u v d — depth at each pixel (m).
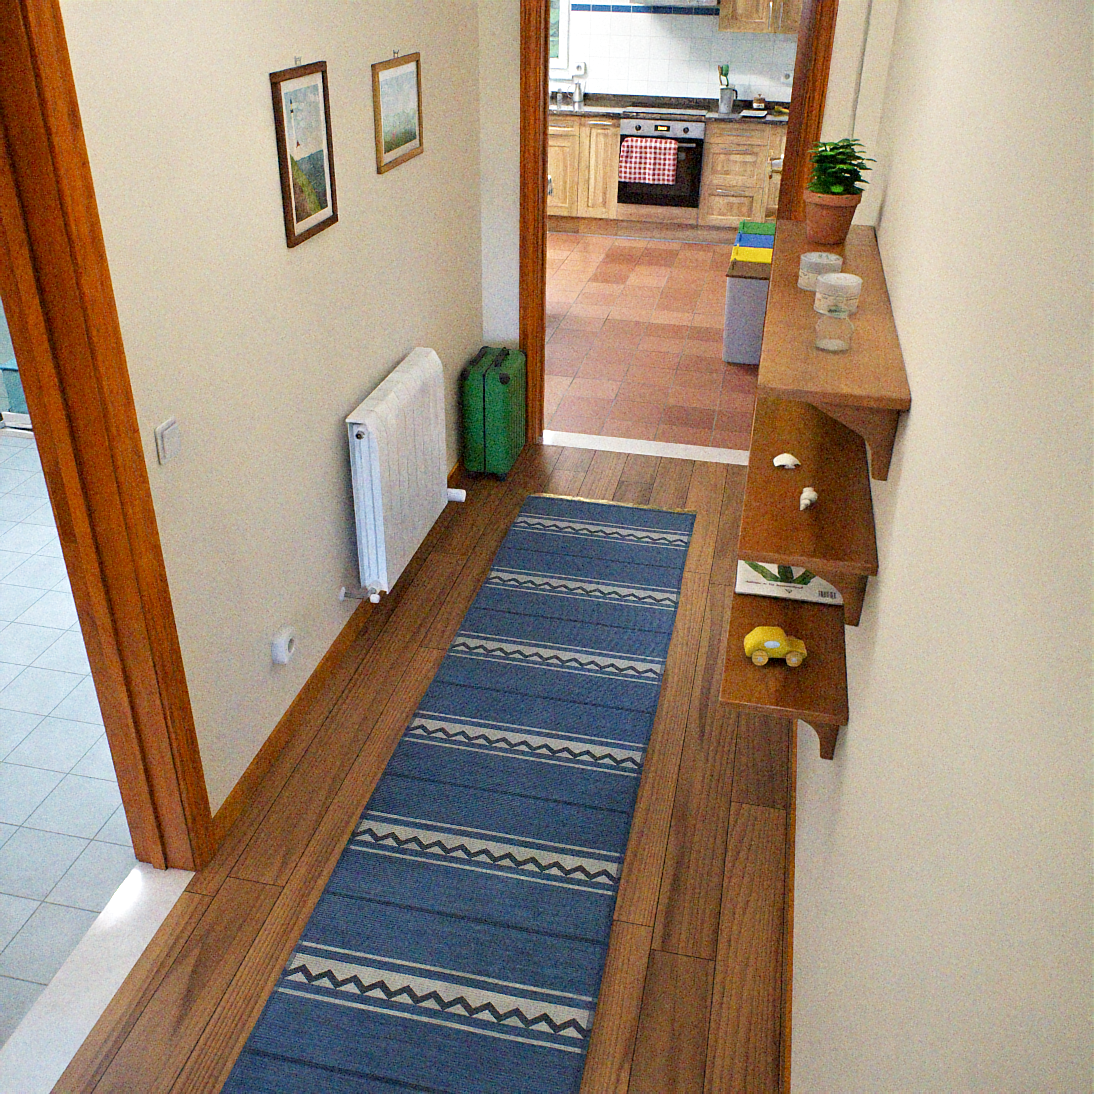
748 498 1.858
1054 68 0.923
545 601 3.617
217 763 2.600
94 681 2.322
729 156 7.566
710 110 7.713
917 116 1.882
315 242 2.795
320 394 2.945
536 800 2.781
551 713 3.094
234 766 2.694
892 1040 1.113
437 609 3.571
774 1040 2.191
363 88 2.985
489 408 4.233
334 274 2.942
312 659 3.118
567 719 3.072
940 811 1.017
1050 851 0.682
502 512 4.181
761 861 2.617
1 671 3.232
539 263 4.386
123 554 2.123
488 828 2.691
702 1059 2.150
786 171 4.145
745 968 2.343
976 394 1.085
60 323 1.895
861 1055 1.289
